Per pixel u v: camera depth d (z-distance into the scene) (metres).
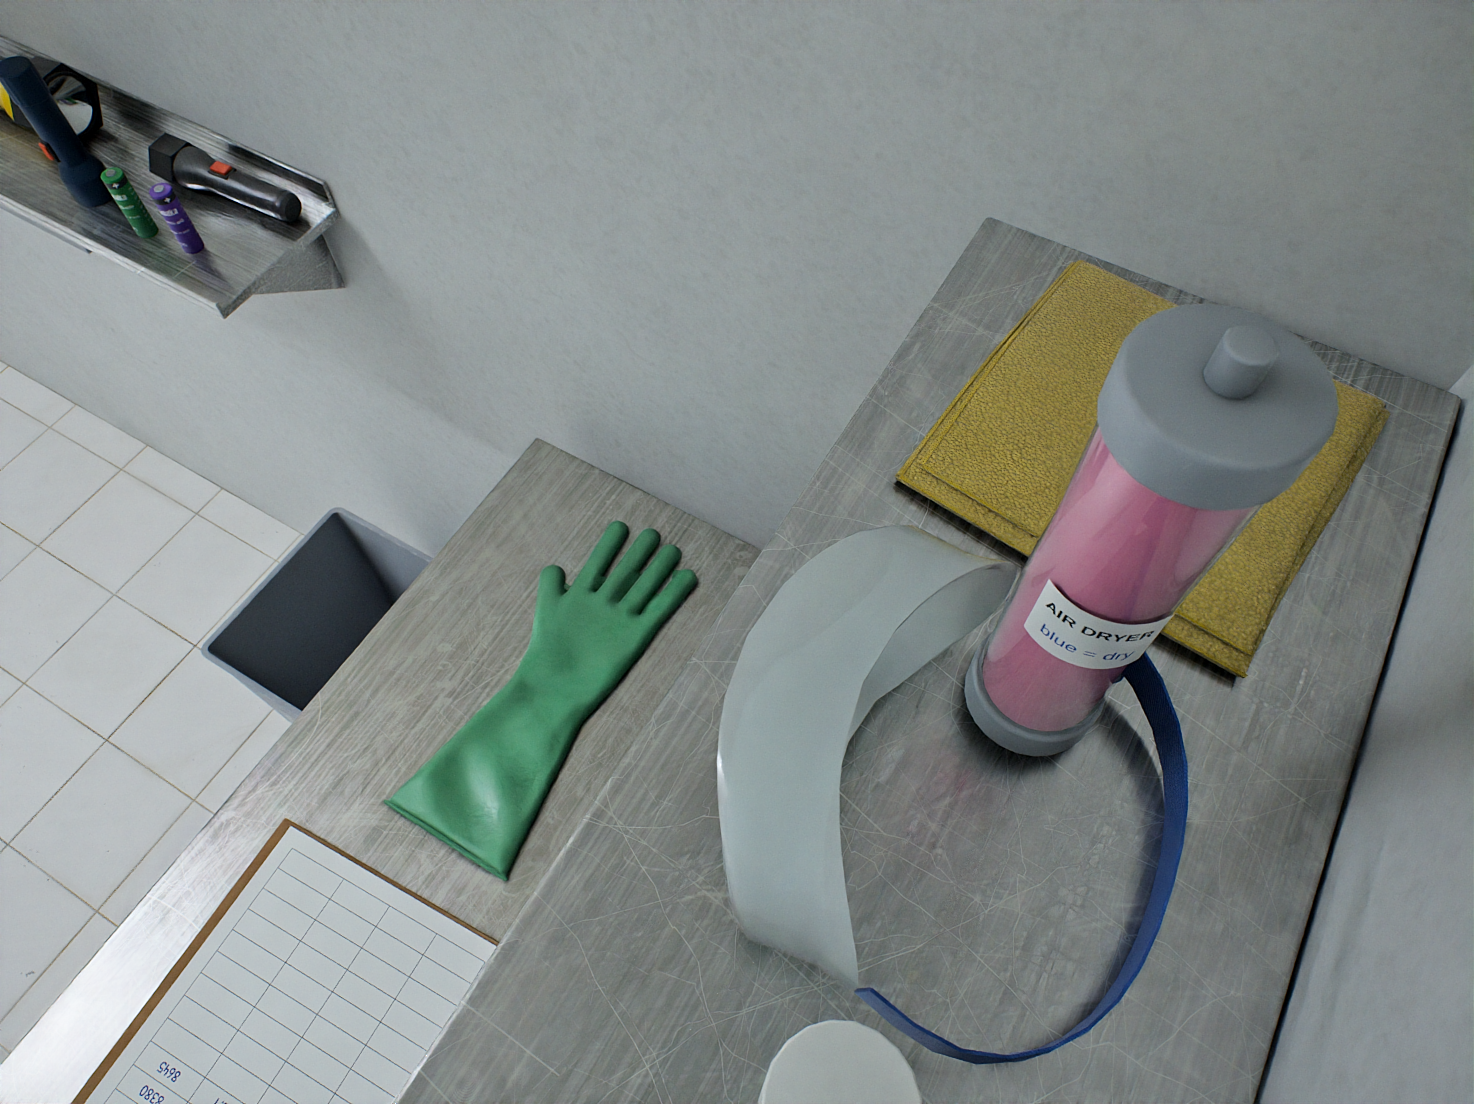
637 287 0.795
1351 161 0.450
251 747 1.746
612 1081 0.330
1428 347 0.497
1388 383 0.477
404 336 1.075
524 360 0.980
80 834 1.671
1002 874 0.363
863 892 0.360
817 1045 0.278
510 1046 0.336
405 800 0.824
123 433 2.083
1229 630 0.403
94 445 2.068
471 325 0.981
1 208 1.372
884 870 0.364
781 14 0.543
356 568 1.540
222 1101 0.721
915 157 0.568
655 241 0.741
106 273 1.410
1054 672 0.325
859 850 0.368
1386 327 0.501
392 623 0.916
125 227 0.929
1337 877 0.357
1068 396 0.460
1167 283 0.546
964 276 0.511
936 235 0.602
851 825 0.372
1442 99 0.414
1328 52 0.422
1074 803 0.376
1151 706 0.379
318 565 1.460
